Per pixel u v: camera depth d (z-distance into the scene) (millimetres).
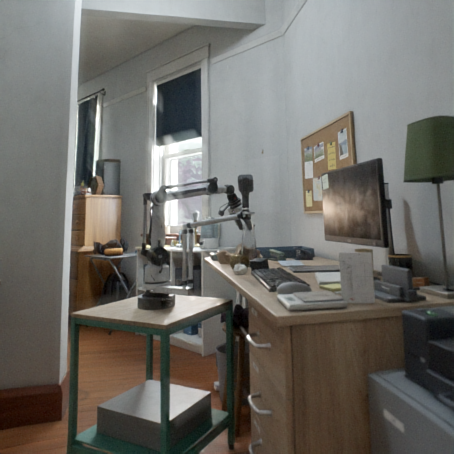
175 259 3382
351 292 1138
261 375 1217
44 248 2160
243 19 3381
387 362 1055
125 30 4179
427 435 745
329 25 2391
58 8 2373
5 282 2094
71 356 1621
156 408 1609
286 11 3203
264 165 3272
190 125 4005
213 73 3823
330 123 2307
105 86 5276
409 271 1151
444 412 755
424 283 1298
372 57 1905
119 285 3824
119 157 4859
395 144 1711
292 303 1058
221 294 3175
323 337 1029
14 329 2069
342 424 1005
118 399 1695
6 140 2202
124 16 3242
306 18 2765
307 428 985
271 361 1115
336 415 1005
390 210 1742
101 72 5341
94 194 4286
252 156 3373
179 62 4173
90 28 4119
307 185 2661
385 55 1797
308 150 2648
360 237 1516
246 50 3544
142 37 4346
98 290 4101
